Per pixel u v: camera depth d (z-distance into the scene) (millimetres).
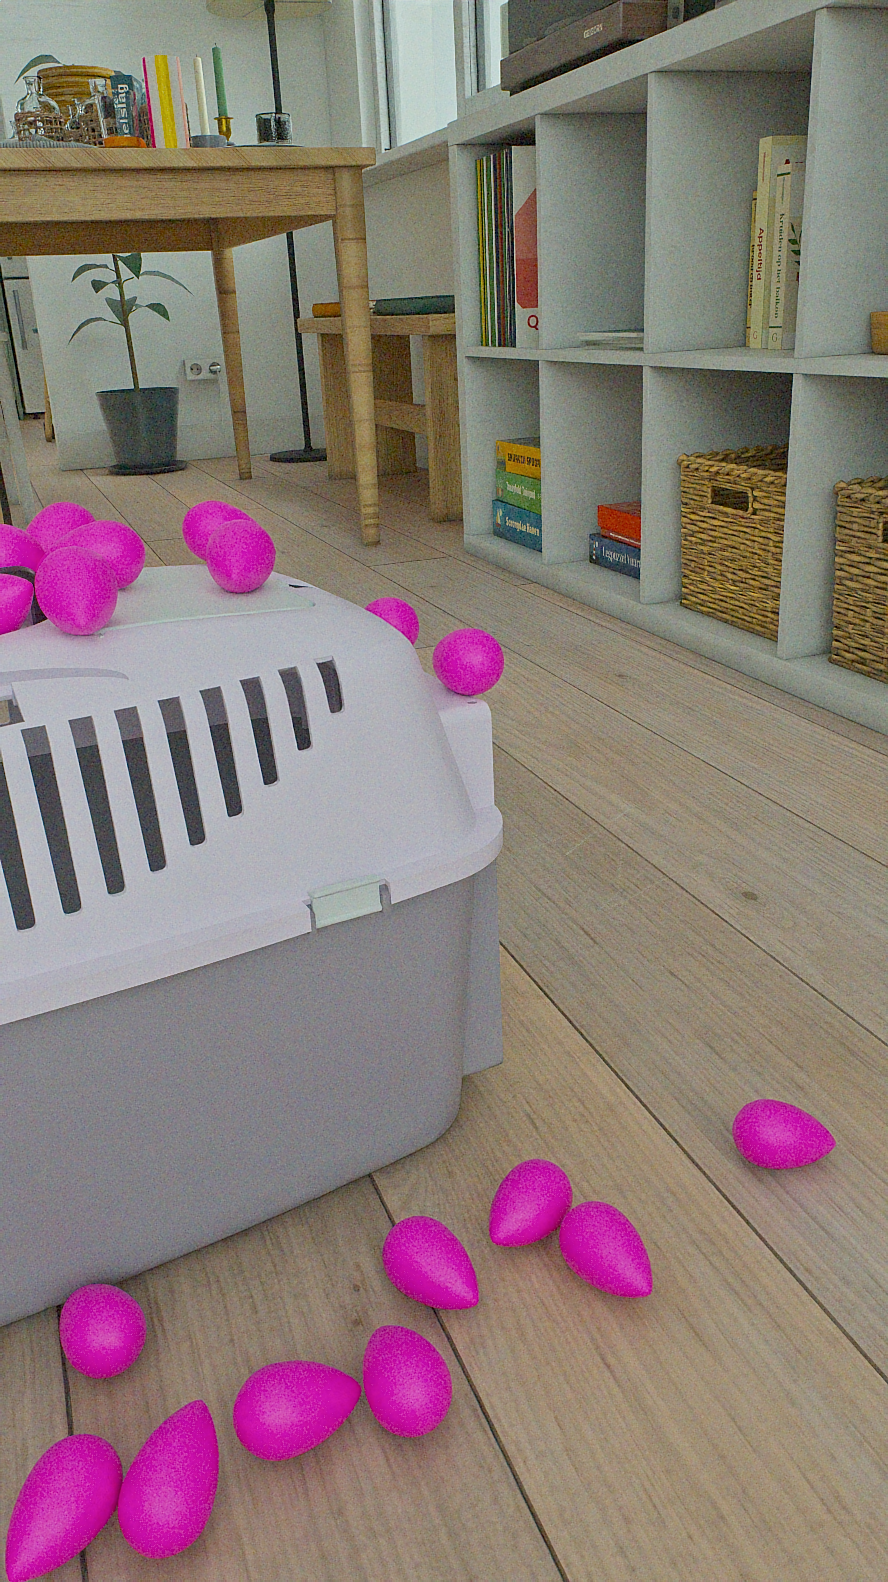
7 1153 575
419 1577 493
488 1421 562
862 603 1435
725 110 1639
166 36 3907
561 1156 727
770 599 1605
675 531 1822
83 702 557
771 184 1595
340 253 2408
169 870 572
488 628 1910
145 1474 499
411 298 2714
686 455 1750
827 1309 611
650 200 1647
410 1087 698
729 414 1789
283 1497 529
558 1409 563
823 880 1047
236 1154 644
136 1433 563
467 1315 617
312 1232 678
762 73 1641
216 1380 588
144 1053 591
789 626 1521
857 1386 568
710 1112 759
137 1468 504
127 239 3443
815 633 1538
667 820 1181
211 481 3760
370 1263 654
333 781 612
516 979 918
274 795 596
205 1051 609
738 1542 501
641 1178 706
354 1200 700
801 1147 690
